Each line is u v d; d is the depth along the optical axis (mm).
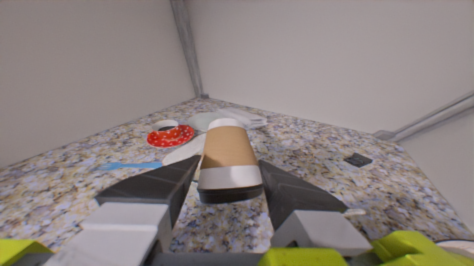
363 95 410
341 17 309
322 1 303
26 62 264
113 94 413
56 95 317
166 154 359
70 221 219
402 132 418
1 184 268
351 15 300
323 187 292
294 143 424
